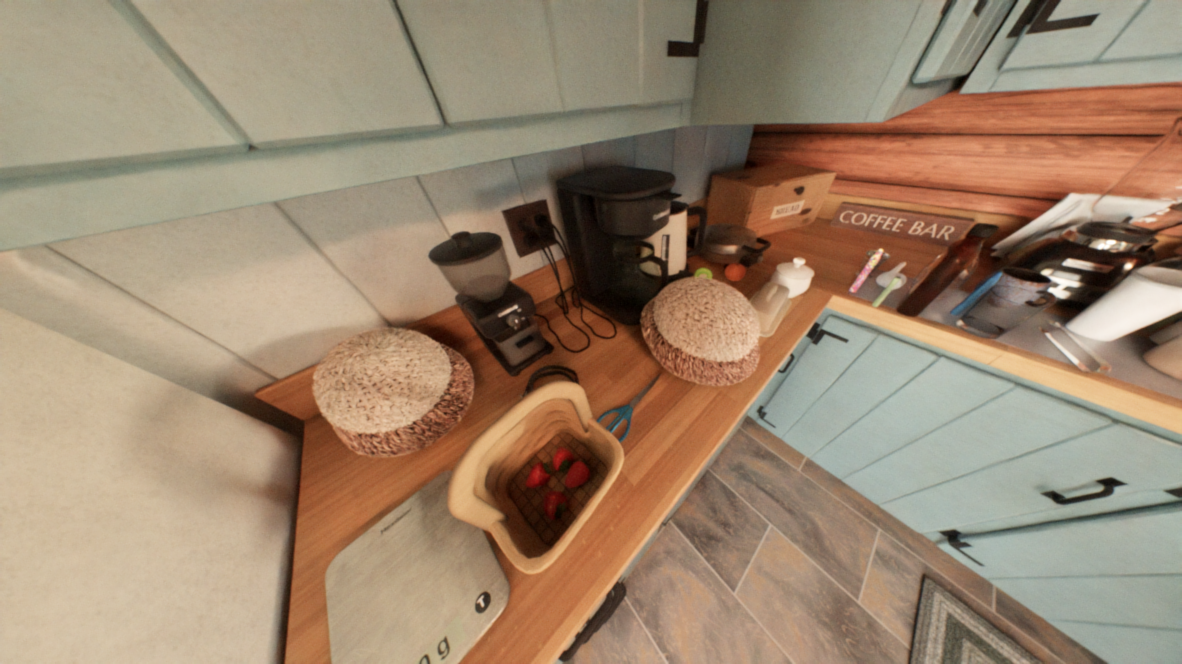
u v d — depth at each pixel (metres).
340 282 0.469
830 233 0.990
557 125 0.318
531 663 0.270
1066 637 0.787
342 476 0.429
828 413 0.925
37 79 0.128
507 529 0.301
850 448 0.931
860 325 0.720
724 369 0.449
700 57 0.405
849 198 1.013
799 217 1.006
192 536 0.287
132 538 0.250
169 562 0.262
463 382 0.483
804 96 0.342
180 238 0.342
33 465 0.227
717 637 0.834
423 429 0.420
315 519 0.384
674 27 0.339
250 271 0.394
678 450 0.422
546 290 0.769
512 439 0.382
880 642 0.804
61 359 0.281
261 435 0.430
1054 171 0.698
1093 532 0.577
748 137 1.148
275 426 0.505
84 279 0.312
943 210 0.857
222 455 0.362
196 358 0.399
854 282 0.692
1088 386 0.470
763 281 0.775
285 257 0.411
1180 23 0.409
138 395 0.320
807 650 0.803
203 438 0.354
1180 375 0.445
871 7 0.272
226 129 0.167
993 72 0.547
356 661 0.268
